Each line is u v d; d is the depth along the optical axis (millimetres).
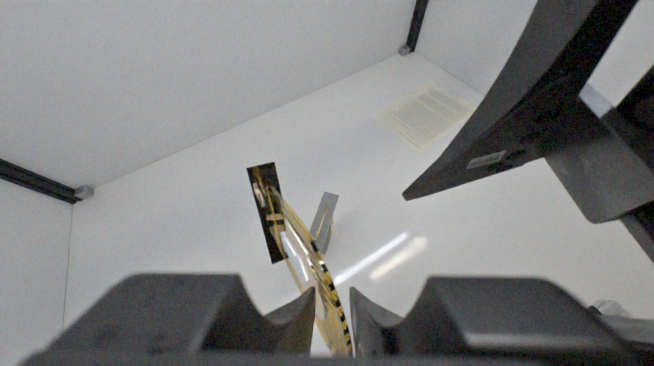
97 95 510
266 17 565
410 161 624
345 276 483
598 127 80
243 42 581
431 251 495
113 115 555
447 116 699
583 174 96
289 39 635
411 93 769
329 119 738
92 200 648
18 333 414
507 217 520
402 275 475
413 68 840
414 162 621
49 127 510
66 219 606
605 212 91
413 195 144
